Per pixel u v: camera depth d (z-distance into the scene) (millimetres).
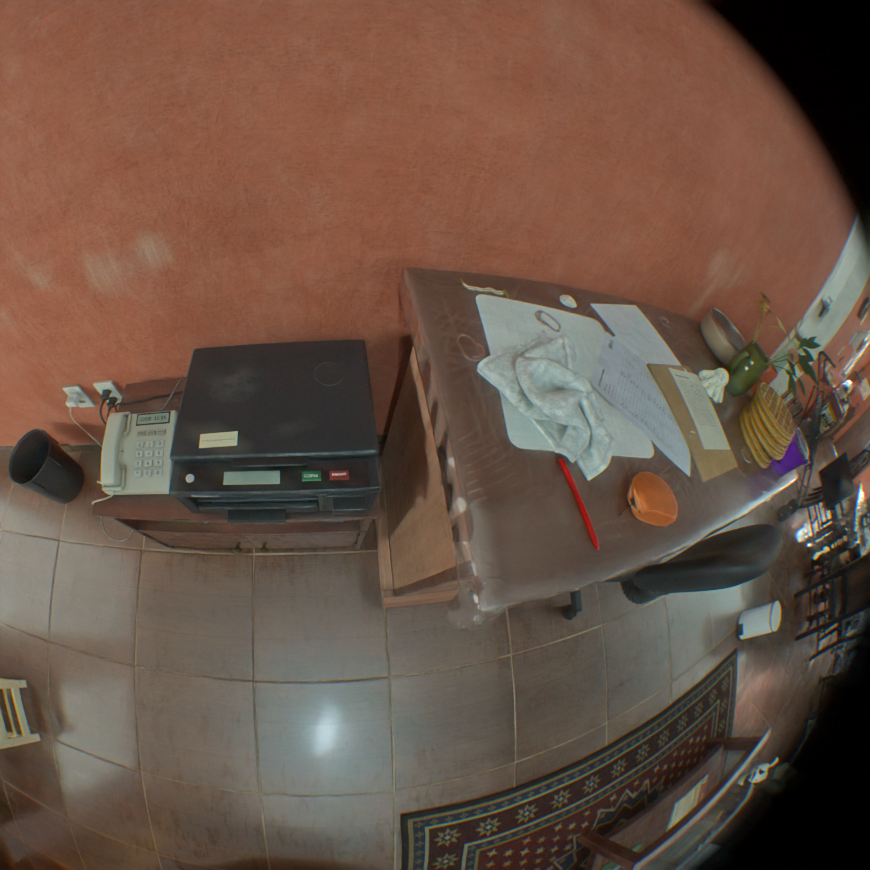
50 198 407
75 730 698
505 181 465
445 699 848
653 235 485
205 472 610
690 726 539
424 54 284
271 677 895
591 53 199
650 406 473
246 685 877
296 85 335
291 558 1097
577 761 640
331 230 573
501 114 355
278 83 329
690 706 602
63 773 572
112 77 257
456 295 594
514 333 544
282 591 1040
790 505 936
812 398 1059
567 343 475
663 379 505
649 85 196
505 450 431
